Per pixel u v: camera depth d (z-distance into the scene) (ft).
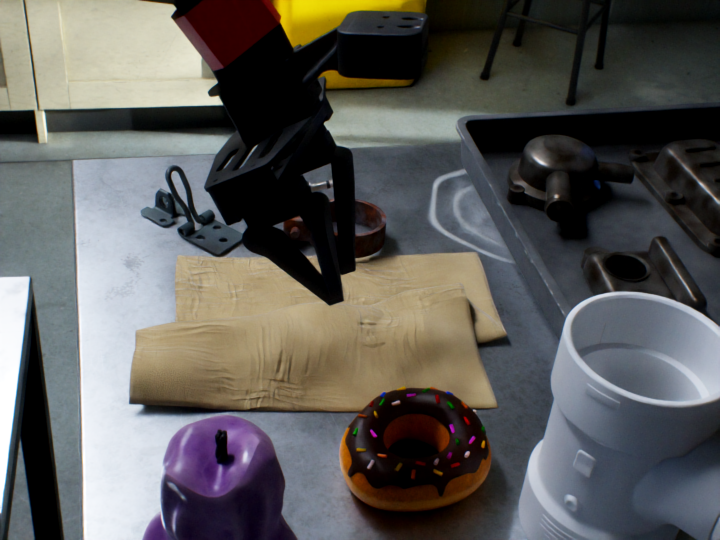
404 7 9.484
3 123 8.747
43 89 8.390
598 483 2.101
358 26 1.937
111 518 2.273
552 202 3.127
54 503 3.776
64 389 6.584
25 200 8.104
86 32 8.210
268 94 2.016
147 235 3.063
